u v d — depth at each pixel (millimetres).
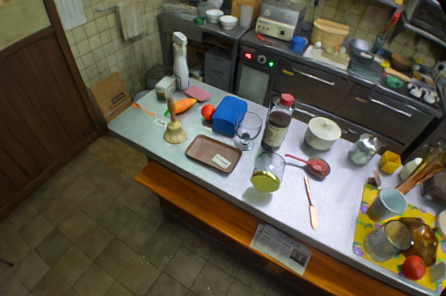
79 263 1334
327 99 1689
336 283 783
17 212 1503
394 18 1099
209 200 981
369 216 611
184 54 830
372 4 1530
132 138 763
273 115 684
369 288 770
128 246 1435
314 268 818
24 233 1413
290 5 1638
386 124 1559
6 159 1341
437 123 1390
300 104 1840
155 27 2040
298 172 710
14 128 1318
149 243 1456
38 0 1107
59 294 1203
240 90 2076
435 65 1517
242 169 705
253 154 748
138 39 1932
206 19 1915
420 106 1324
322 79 1610
